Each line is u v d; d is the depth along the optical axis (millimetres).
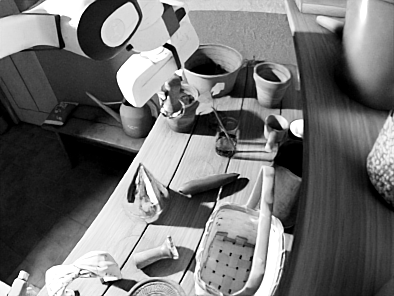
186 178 578
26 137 2560
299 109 486
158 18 324
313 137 137
